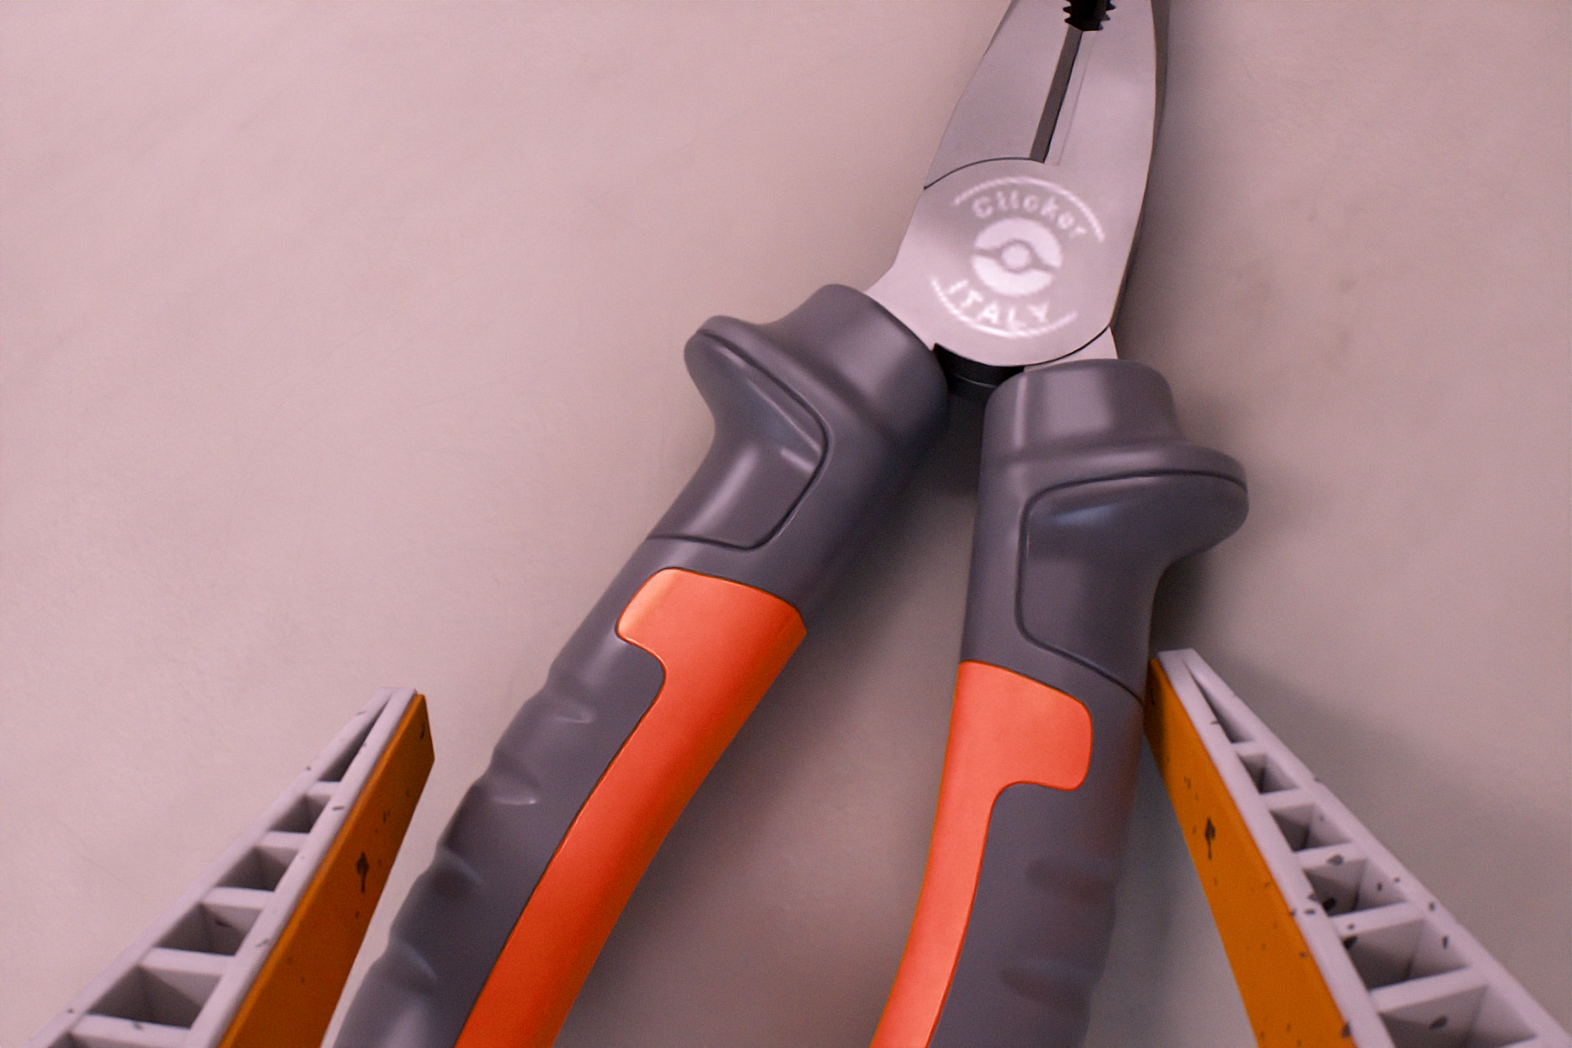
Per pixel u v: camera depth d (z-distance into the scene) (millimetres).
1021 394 135
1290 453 142
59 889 161
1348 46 161
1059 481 127
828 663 148
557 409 173
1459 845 116
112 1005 89
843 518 136
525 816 126
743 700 133
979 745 118
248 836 112
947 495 153
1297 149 158
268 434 184
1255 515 140
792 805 142
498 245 186
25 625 181
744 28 191
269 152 206
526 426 173
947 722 141
